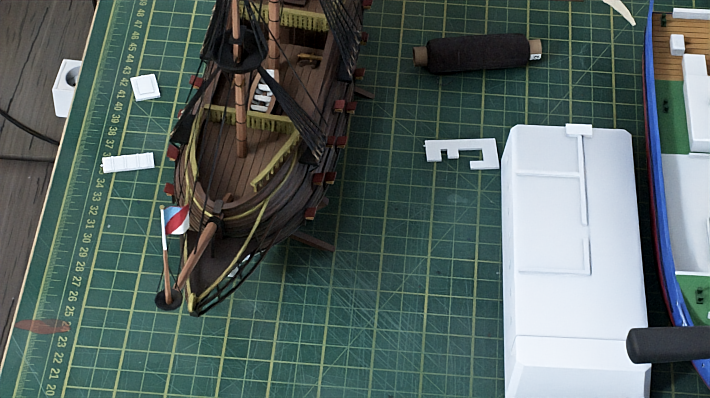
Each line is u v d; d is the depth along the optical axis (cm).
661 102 95.8
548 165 93.2
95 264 91.8
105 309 89.8
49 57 215.6
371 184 96.1
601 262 88.8
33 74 213.6
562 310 86.6
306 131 84.9
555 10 105.9
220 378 87.1
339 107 89.9
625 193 92.0
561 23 105.1
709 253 88.6
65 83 206.2
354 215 94.5
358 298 90.7
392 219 94.4
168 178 96.0
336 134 90.2
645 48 99.1
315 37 92.1
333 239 93.3
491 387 87.1
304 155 86.0
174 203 87.8
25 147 205.3
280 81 91.0
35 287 90.7
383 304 90.5
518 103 100.5
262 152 85.7
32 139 206.2
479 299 90.8
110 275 91.3
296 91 90.5
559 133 94.8
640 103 100.7
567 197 91.7
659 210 90.3
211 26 90.1
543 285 87.7
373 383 87.1
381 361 88.0
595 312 86.6
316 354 88.2
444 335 89.2
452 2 106.2
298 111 84.4
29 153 204.7
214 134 86.4
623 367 84.4
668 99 96.0
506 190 94.2
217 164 85.1
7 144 205.6
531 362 84.5
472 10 105.8
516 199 91.5
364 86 101.2
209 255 82.1
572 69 102.5
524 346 85.1
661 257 88.8
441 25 104.8
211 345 88.4
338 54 91.8
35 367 87.3
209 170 84.8
